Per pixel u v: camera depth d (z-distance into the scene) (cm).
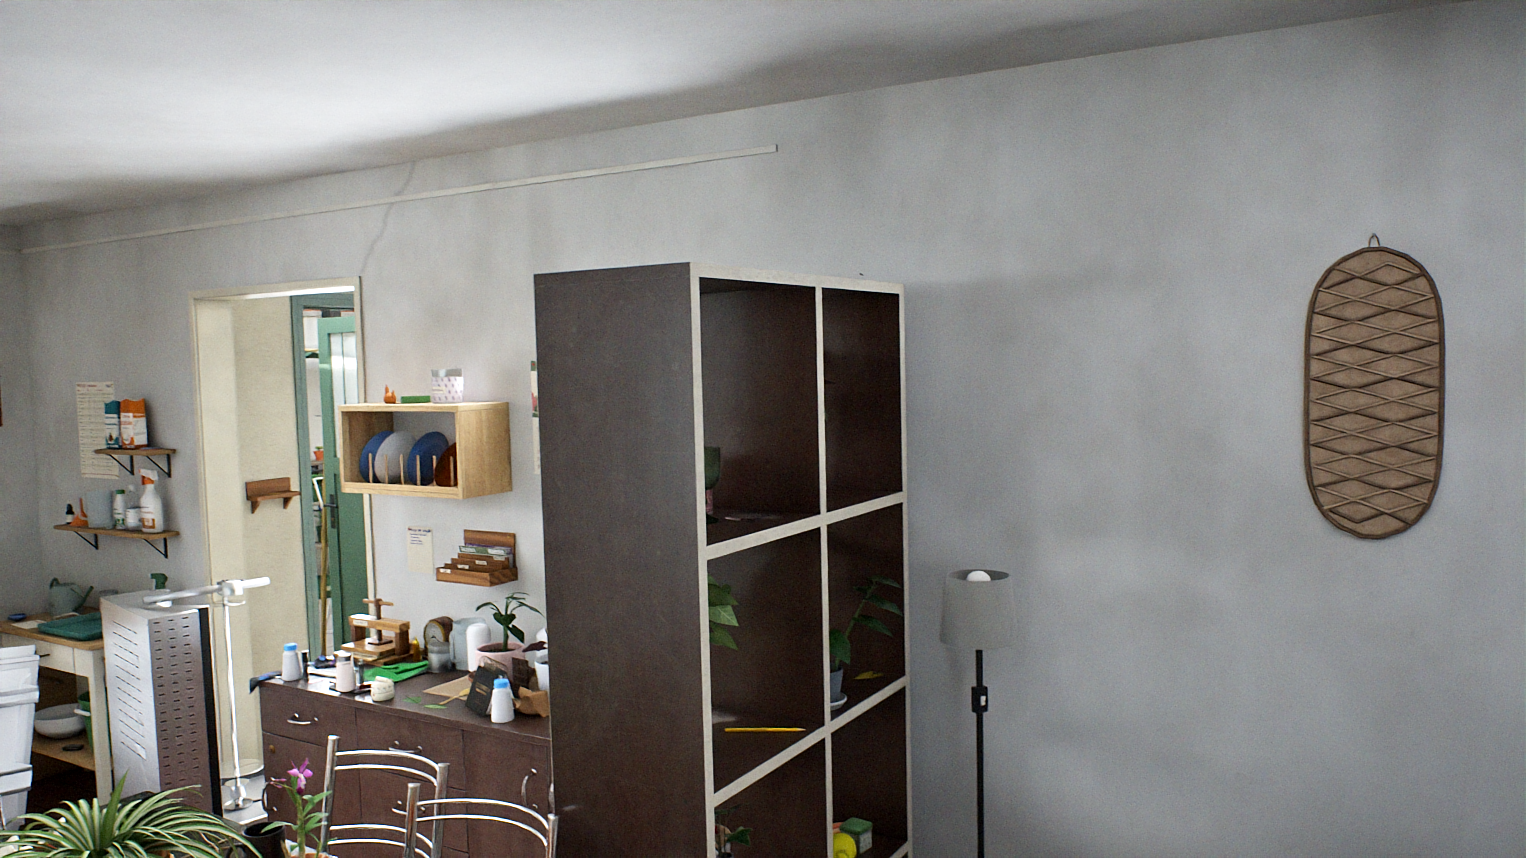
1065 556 277.4
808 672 249.1
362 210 395.5
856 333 285.3
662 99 300.5
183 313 453.0
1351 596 245.7
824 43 250.1
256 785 439.1
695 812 209.2
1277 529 252.4
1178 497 262.9
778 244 312.1
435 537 388.2
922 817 302.0
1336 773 249.5
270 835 224.9
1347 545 245.4
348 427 378.2
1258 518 254.3
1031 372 278.6
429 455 369.7
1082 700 277.7
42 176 387.3
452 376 360.9
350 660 340.8
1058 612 279.3
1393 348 236.8
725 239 320.6
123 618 389.2
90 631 452.0
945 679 295.9
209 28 225.8
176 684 376.7
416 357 386.8
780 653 252.4
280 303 484.0
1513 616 230.4
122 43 233.8
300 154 363.0
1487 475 231.1
